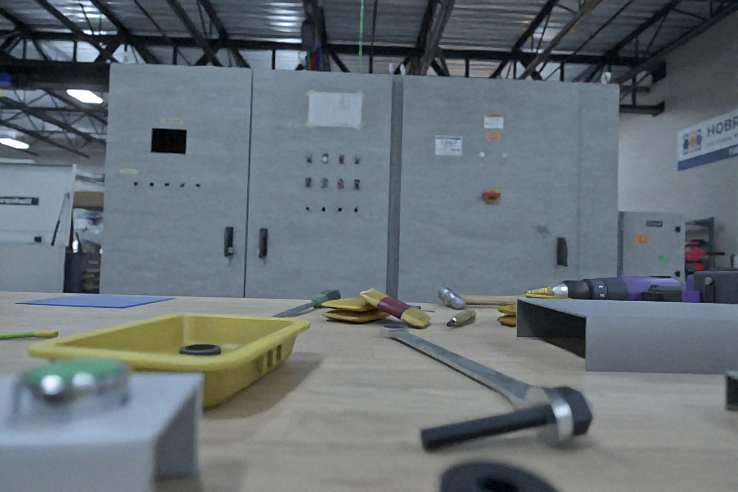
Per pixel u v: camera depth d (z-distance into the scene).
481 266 2.249
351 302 0.524
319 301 0.648
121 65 2.225
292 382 0.272
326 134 2.245
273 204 2.227
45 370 0.126
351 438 0.191
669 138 6.271
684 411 0.239
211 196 2.219
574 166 2.278
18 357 0.313
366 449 0.180
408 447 0.183
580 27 5.878
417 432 0.199
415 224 2.245
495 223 2.257
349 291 2.226
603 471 0.167
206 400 0.212
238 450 0.176
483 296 0.731
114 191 2.206
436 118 2.264
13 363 0.296
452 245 2.248
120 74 2.223
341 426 0.204
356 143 2.248
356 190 2.241
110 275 2.194
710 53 5.585
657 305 0.423
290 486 0.150
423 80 2.268
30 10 5.830
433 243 2.245
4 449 0.099
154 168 2.215
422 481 0.156
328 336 0.430
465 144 2.265
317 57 4.976
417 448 0.183
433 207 2.250
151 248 2.203
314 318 0.549
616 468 0.170
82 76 5.939
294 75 2.249
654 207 6.540
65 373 0.125
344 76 2.256
